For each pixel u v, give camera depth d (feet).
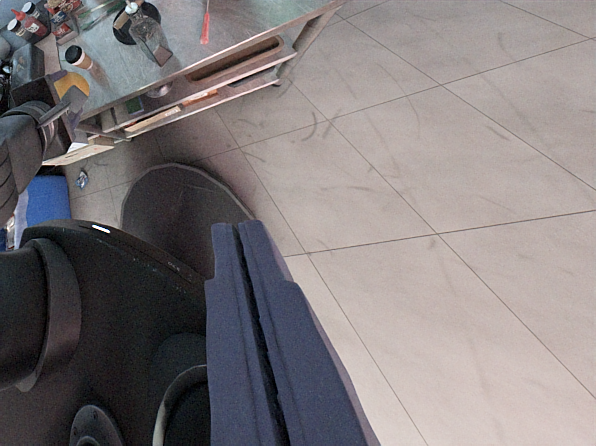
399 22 3.114
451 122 2.508
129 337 0.929
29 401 1.004
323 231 2.626
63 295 1.045
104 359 0.938
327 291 2.426
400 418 1.943
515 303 1.914
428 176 2.425
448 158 2.412
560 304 1.825
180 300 0.900
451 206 2.274
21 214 3.287
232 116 3.647
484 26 2.700
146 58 2.015
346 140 2.863
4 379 0.847
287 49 2.433
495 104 2.413
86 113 2.091
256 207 3.013
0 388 0.851
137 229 2.969
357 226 2.517
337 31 3.435
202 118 3.868
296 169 2.980
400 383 2.009
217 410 0.172
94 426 0.849
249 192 3.118
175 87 2.899
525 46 2.482
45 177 4.158
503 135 2.304
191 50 1.821
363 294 2.306
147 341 0.896
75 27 2.685
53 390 0.978
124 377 0.883
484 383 1.837
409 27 3.038
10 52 3.283
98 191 4.232
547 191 2.059
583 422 1.617
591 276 1.813
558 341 1.770
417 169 2.483
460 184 2.304
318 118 3.096
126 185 4.017
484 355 1.884
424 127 2.589
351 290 2.352
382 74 2.967
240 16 1.737
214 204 2.674
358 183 2.654
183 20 1.994
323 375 0.166
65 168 4.836
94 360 0.953
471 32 2.732
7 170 0.521
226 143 3.521
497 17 2.680
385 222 2.434
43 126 0.737
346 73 3.159
